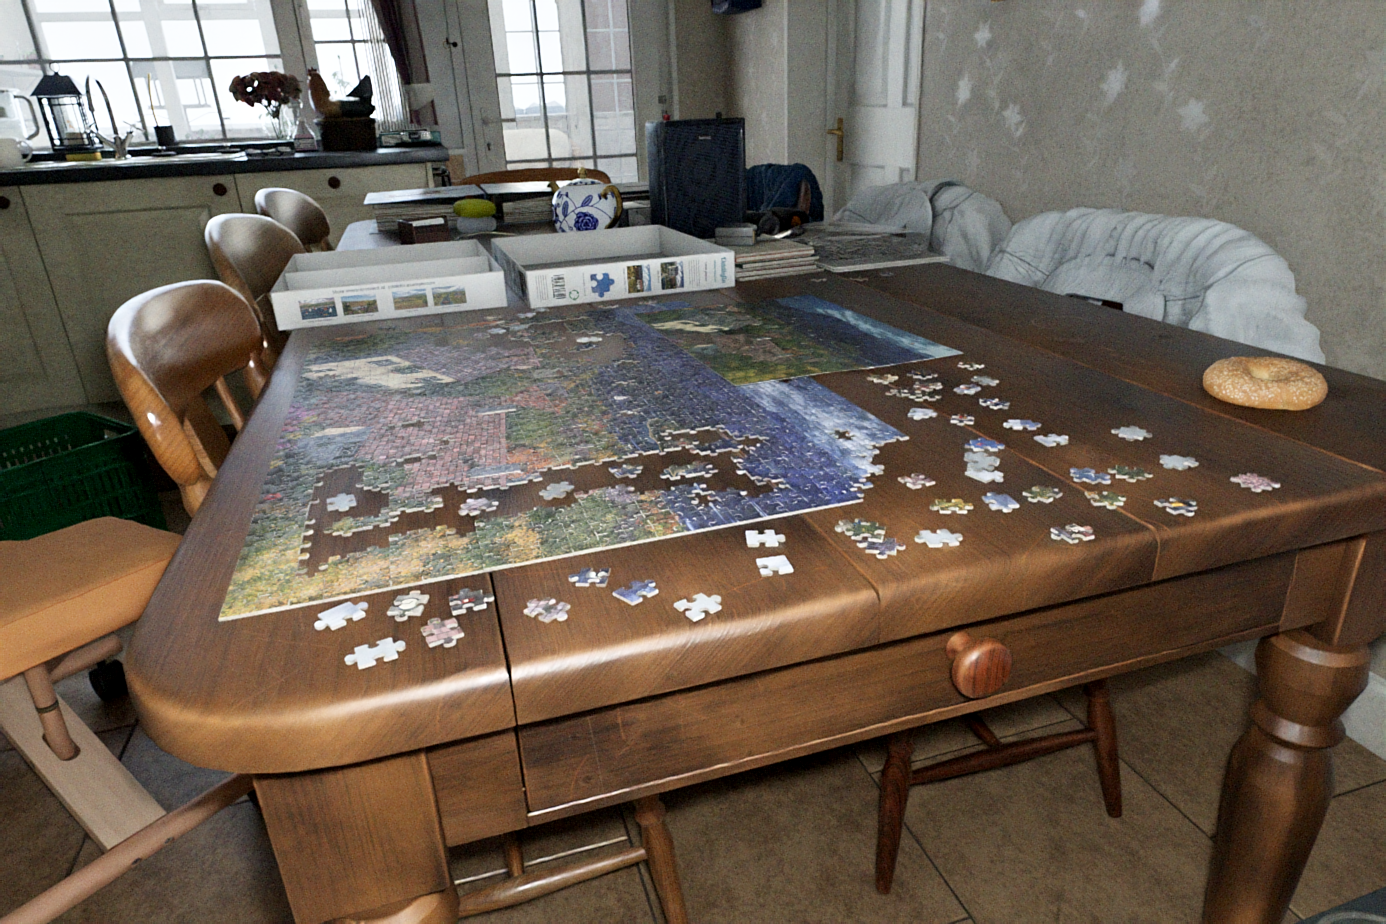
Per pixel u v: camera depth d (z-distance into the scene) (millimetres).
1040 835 1280
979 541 524
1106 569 522
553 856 1281
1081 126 1837
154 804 1256
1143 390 775
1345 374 794
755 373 861
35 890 1260
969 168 2228
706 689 545
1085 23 1783
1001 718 1524
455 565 518
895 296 1186
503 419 764
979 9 2095
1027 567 504
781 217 1732
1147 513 550
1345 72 1309
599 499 598
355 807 487
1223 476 598
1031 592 510
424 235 1689
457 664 428
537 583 499
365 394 850
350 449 710
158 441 666
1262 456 627
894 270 1364
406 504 603
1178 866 1220
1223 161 1528
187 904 1226
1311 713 767
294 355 1013
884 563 504
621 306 1194
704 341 987
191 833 1350
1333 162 1346
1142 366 841
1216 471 606
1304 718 774
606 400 803
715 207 1656
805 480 614
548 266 1516
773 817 1333
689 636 450
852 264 1394
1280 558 668
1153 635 655
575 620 461
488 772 520
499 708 428
